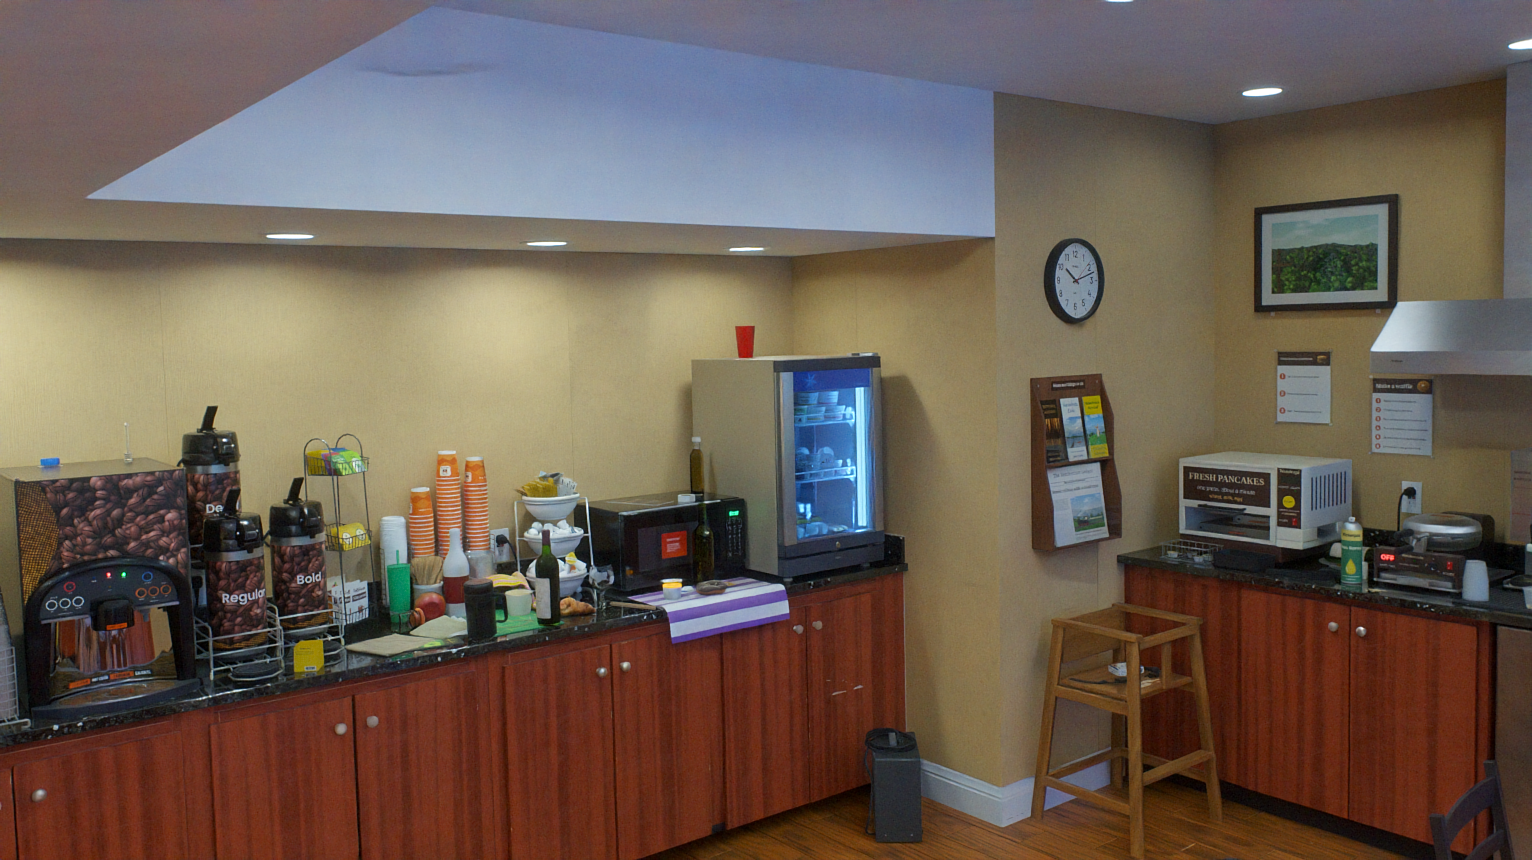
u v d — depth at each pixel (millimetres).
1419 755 3923
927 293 4531
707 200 3500
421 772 3515
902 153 3970
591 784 3866
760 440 4443
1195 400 5056
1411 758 3944
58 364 3489
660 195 3401
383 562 4016
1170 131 4879
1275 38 3533
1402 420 4537
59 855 2953
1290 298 4843
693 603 4075
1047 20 3260
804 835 4345
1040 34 3416
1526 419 4212
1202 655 4359
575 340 4518
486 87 3070
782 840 4307
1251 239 4969
